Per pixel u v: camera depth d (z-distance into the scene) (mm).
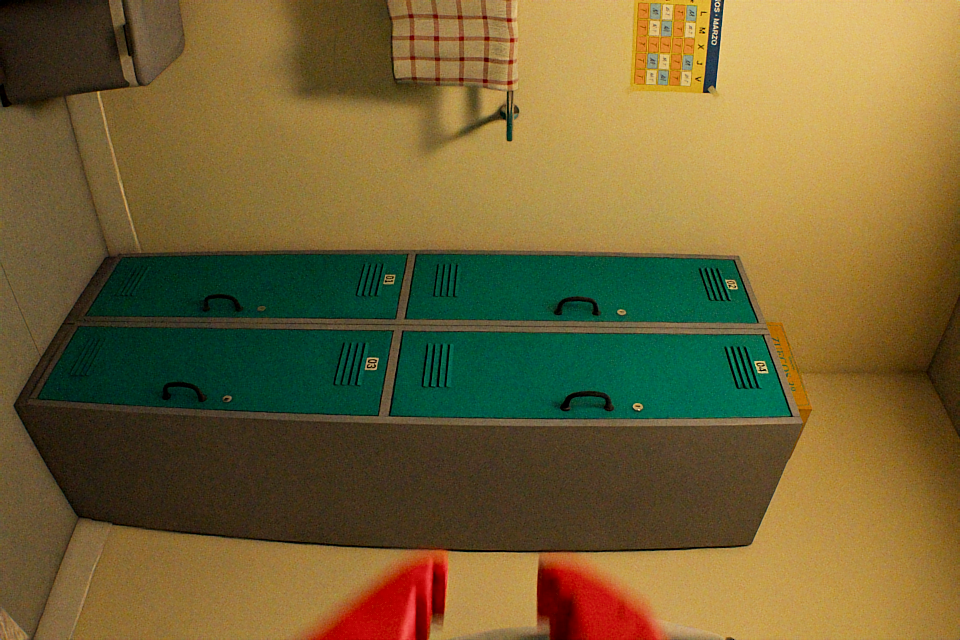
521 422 1500
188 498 1696
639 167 1839
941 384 2161
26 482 1557
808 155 1792
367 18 1604
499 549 1777
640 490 1624
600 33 1619
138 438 1561
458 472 1590
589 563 1764
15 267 1527
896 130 1725
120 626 1570
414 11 1463
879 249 1966
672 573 1733
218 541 1791
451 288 1841
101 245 1963
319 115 1761
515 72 1558
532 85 1708
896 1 1502
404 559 1773
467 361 1640
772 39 1601
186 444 1565
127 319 1752
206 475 1633
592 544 1760
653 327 1729
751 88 1686
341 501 1670
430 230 1972
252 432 1529
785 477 1953
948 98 1650
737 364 1628
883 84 1647
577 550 1794
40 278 1643
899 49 1582
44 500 1633
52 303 1705
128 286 1859
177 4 1490
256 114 1756
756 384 1577
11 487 1489
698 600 1669
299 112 1755
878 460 1982
